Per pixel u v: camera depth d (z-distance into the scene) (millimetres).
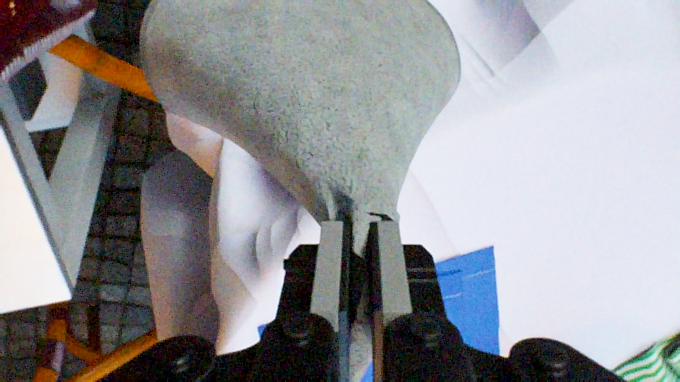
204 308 530
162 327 604
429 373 86
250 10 192
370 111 159
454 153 367
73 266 583
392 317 102
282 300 112
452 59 226
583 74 362
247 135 164
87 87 822
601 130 385
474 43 419
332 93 159
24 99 711
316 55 171
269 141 156
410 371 87
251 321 399
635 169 410
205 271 576
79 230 619
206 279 563
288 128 153
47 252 533
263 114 159
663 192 428
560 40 377
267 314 400
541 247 430
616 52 369
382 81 173
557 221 420
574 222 424
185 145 616
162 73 204
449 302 432
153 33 208
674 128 397
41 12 368
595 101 371
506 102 360
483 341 466
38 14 363
